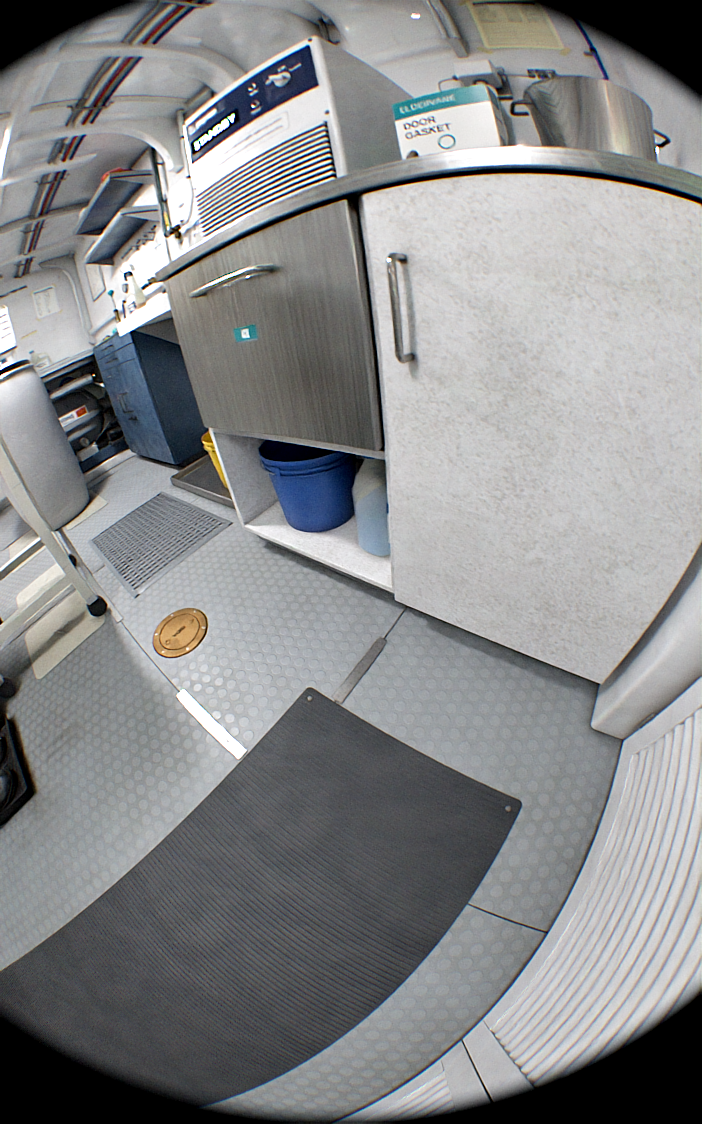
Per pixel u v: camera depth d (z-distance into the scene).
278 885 0.397
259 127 0.327
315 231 0.362
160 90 0.354
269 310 0.503
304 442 0.688
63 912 0.270
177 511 1.441
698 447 0.233
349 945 0.297
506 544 0.503
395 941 0.294
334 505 0.953
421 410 0.463
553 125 0.134
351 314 0.428
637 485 0.315
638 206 0.127
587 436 0.331
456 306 0.338
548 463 0.387
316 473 0.860
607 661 0.478
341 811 0.503
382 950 0.283
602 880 0.217
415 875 0.389
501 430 0.405
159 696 0.737
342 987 0.227
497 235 0.250
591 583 0.432
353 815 0.495
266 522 1.090
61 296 1.888
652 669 0.362
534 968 0.158
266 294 0.483
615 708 0.447
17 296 1.556
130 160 0.812
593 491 0.363
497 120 0.162
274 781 0.561
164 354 1.467
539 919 0.263
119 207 1.088
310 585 0.979
